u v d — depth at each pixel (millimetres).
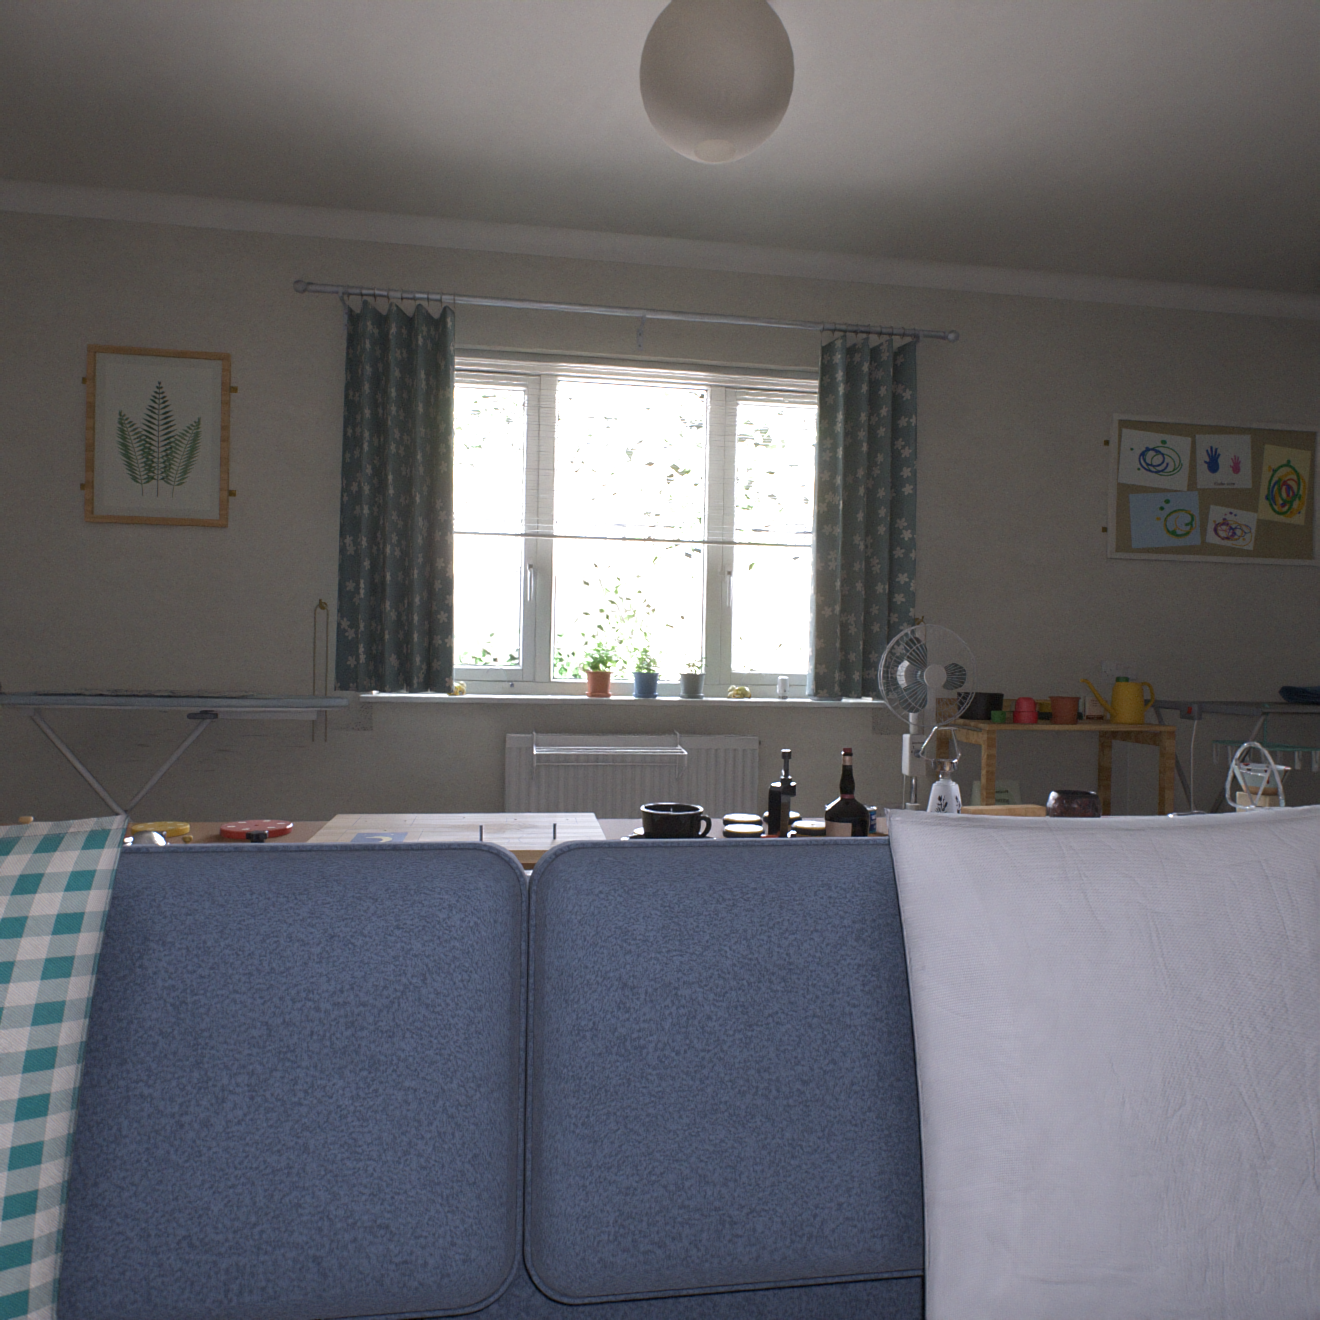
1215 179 2858
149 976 764
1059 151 2719
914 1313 932
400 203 3114
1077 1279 730
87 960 703
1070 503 3647
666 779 3321
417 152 2793
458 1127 783
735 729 3453
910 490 3394
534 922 854
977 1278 740
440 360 3178
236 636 3187
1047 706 3522
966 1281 744
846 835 1298
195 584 3166
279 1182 753
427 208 3145
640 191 3002
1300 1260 757
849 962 853
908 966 815
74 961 694
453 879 822
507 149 2767
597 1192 790
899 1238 827
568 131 2665
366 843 845
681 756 3333
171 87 2493
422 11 2177
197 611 3167
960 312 3571
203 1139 752
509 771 3241
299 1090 768
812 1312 916
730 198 3036
